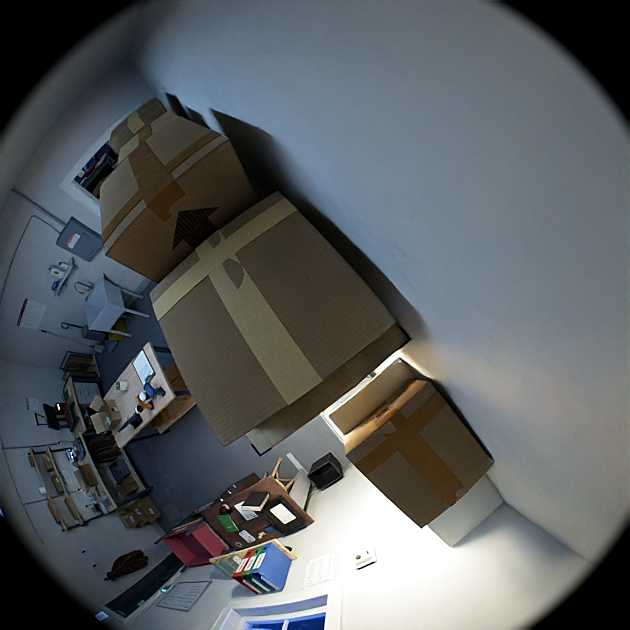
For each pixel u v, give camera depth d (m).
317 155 0.277
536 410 0.192
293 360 0.353
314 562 0.862
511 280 0.151
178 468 2.267
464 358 0.320
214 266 0.405
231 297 0.387
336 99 0.157
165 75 0.380
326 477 2.017
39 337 1.499
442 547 0.522
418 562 0.518
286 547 1.106
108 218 0.300
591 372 0.090
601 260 0.055
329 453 2.140
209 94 0.335
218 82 0.259
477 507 0.517
